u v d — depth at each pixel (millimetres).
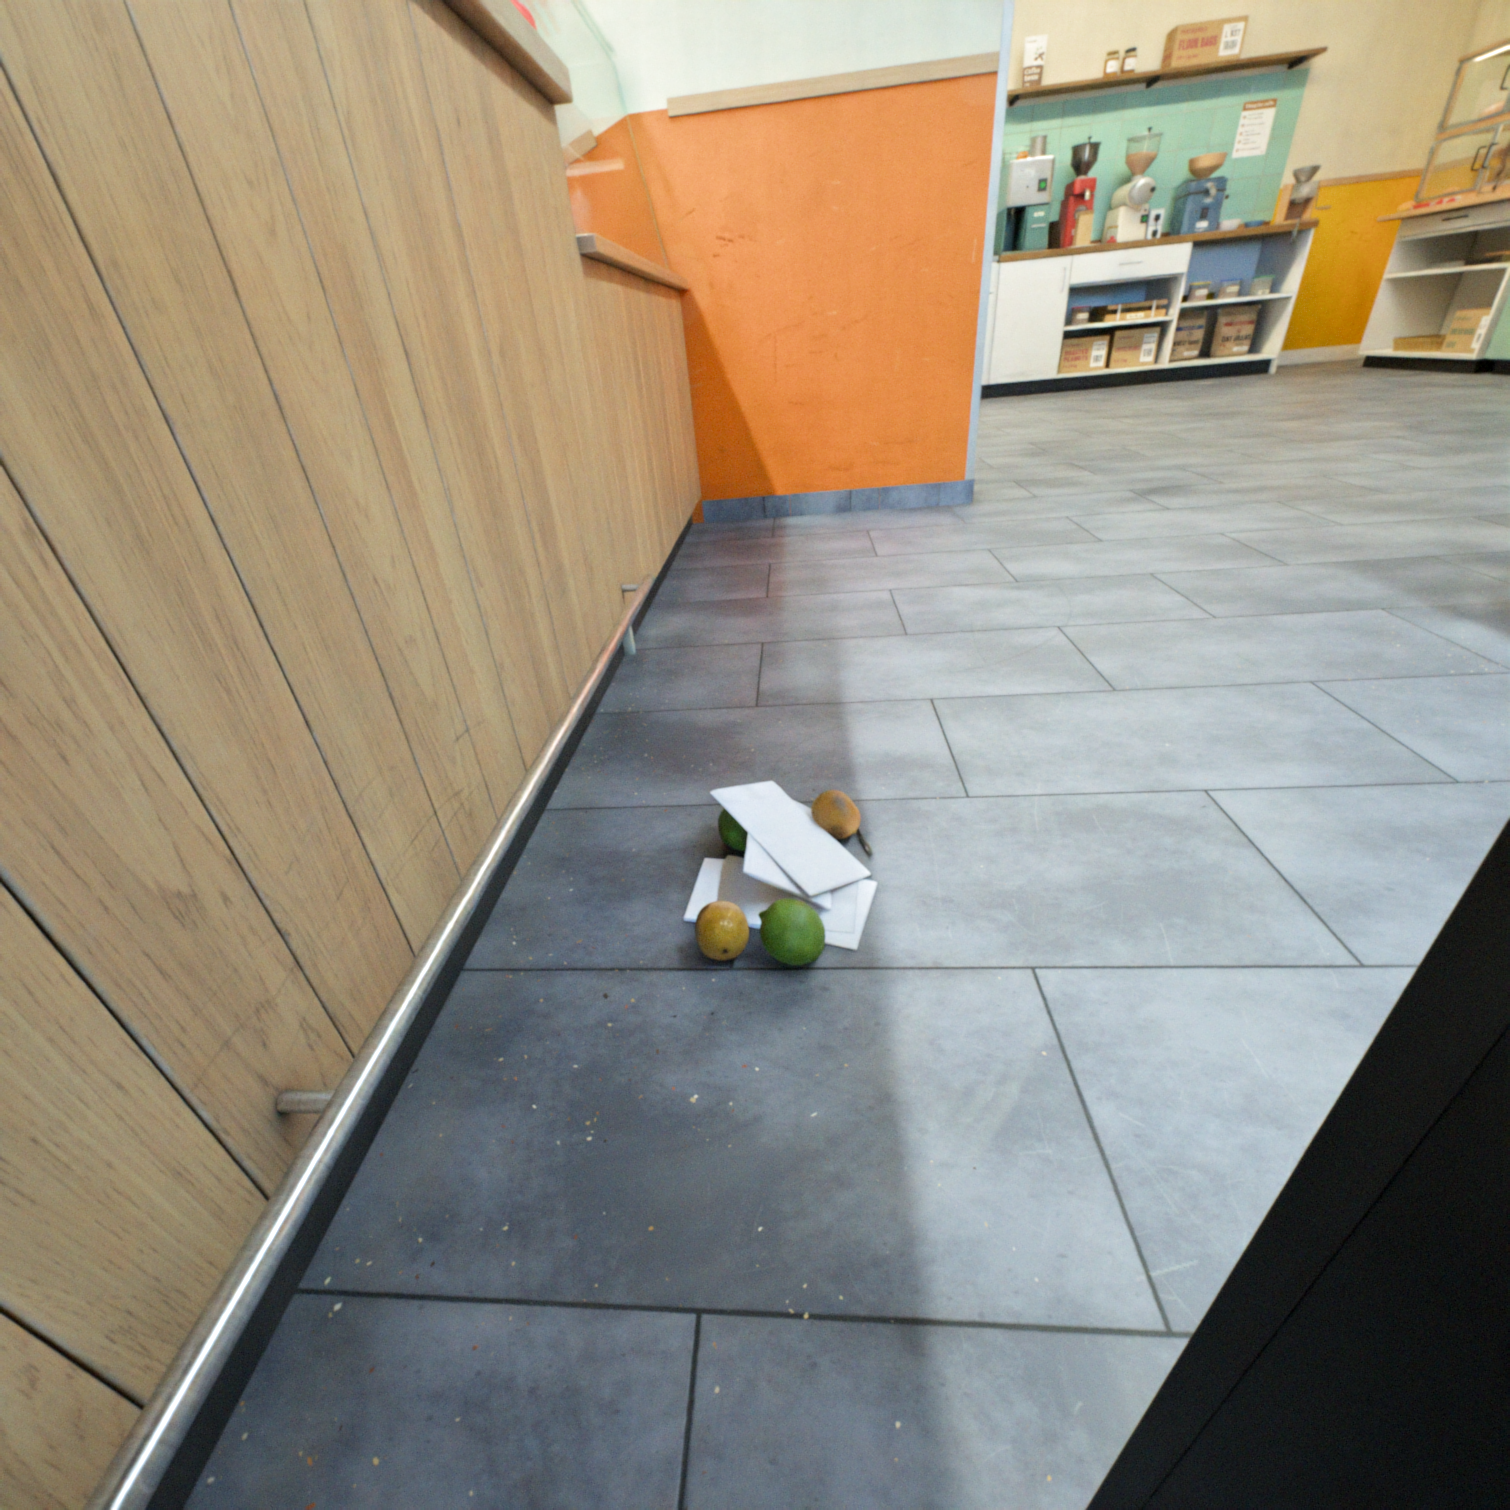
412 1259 516
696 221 2064
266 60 465
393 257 605
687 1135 578
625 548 1371
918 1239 498
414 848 604
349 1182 565
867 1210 517
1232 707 1088
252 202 448
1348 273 5131
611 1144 577
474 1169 569
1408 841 800
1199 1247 479
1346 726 1014
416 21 657
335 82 535
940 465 2365
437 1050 672
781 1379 438
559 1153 574
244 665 428
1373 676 1133
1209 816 869
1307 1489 108
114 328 354
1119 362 5117
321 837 490
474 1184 559
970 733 1091
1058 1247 486
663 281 1801
